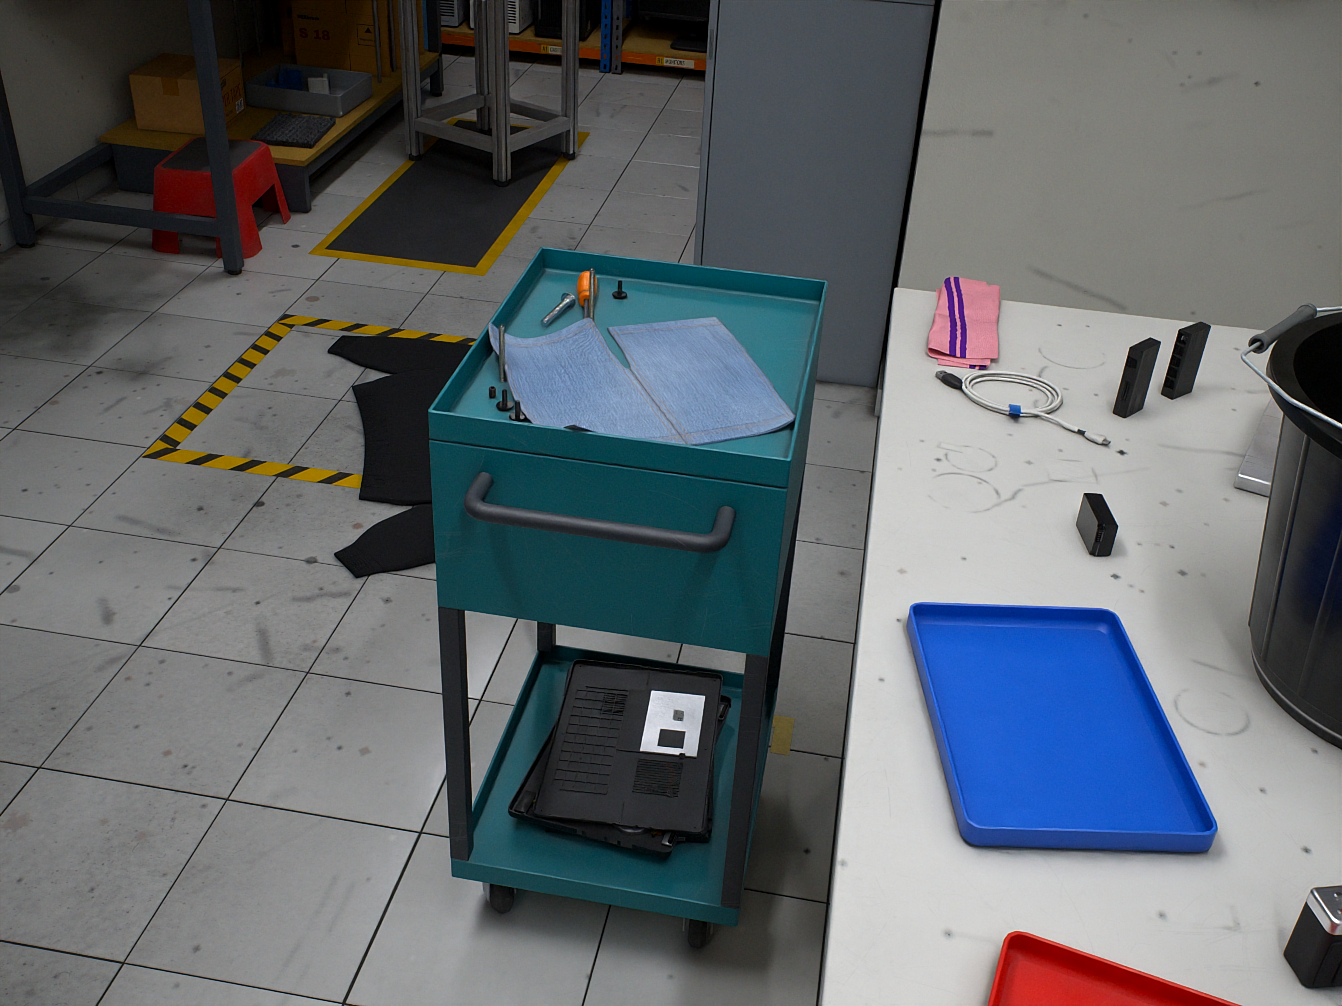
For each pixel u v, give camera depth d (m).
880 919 0.906
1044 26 2.649
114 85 4.076
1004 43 2.678
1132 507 1.356
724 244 3.138
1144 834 0.956
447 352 3.275
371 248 3.793
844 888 0.926
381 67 4.620
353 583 2.507
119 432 2.910
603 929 1.880
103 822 1.994
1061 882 0.941
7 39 3.567
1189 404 1.547
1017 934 0.875
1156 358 1.496
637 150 4.631
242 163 3.687
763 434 1.472
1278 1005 0.866
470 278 3.673
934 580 1.233
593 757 1.933
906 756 1.038
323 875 1.932
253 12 4.673
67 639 2.334
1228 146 2.707
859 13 2.820
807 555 2.659
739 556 1.442
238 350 3.253
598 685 2.064
